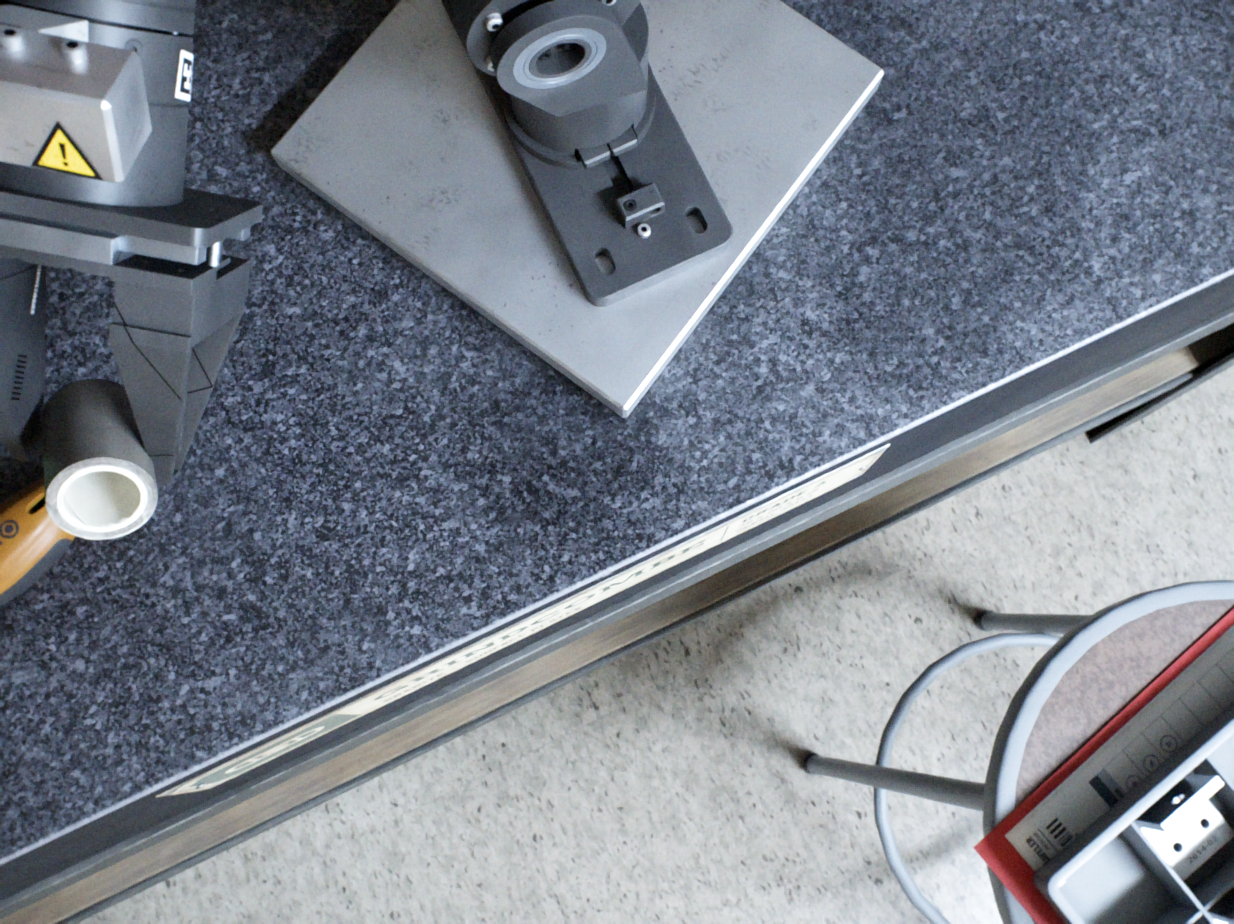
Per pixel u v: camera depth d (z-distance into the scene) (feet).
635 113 1.756
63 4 1.134
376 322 1.846
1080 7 1.970
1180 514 5.031
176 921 4.657
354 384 1.826
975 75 1.943
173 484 1.791
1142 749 2.711
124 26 1.201
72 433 1.379
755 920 4.684
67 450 1.358
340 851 4.717
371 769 3.761
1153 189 1.907
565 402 1.824
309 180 1.836
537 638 2.186
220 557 1.770
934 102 1.933
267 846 4.717
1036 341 1.854
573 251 1.780
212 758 1.713
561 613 1.946
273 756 1.957
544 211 1.820
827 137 1.858
